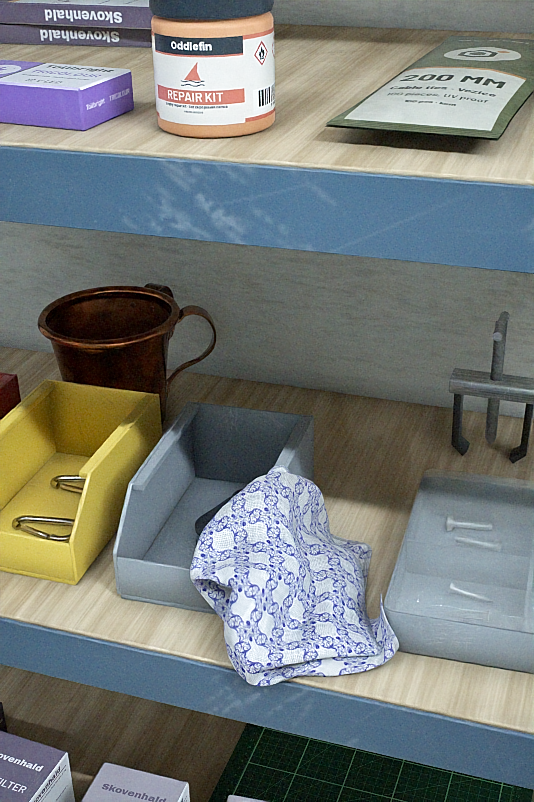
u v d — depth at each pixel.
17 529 0.850
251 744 1.131
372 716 0.691
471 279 0.960
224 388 1.064
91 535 0.804
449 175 0.520
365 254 0.548
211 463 0.904
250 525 0.744
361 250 0.547
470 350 0.992
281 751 1.121
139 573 0.764
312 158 0.547
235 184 0.553
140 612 0.766
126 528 0.775
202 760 1.116
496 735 0.665
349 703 0.692
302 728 0.717
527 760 0.666
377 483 0.907
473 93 0.591
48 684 1.219
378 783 1.081
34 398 0.894
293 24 0.908
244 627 0.693
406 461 0.937
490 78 0.618
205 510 0.870
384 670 0.709
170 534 0.842
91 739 1.144
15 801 0.941
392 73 0.723
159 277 1.064
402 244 0.539
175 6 0.555
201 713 1.175
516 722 0.666
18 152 0.586
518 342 0.973
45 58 0.796
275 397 1.045
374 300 1.000
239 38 0.561
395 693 0.690
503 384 0.899
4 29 0.846
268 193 0.550
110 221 0.587
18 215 0.605
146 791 0.948
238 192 0.555
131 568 0.764
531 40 0.758
